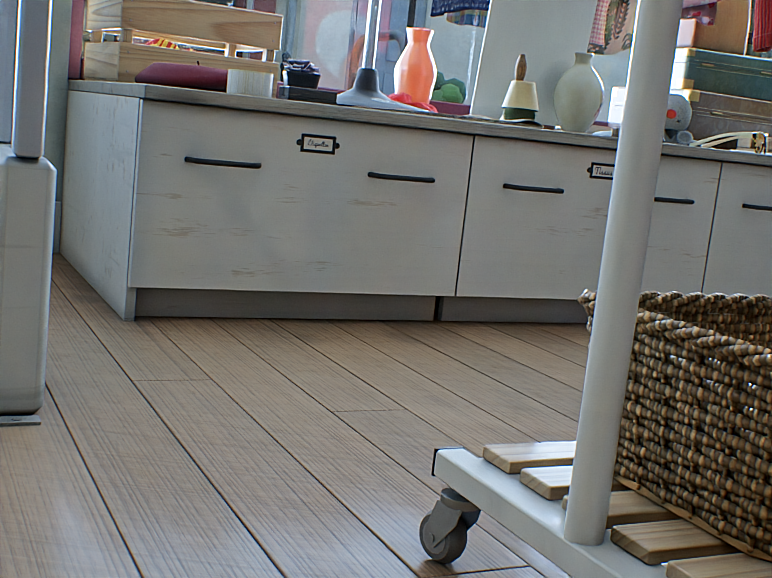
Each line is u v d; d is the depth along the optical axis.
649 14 0.677
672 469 0.775
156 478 1.053
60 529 0.905
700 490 0.749
